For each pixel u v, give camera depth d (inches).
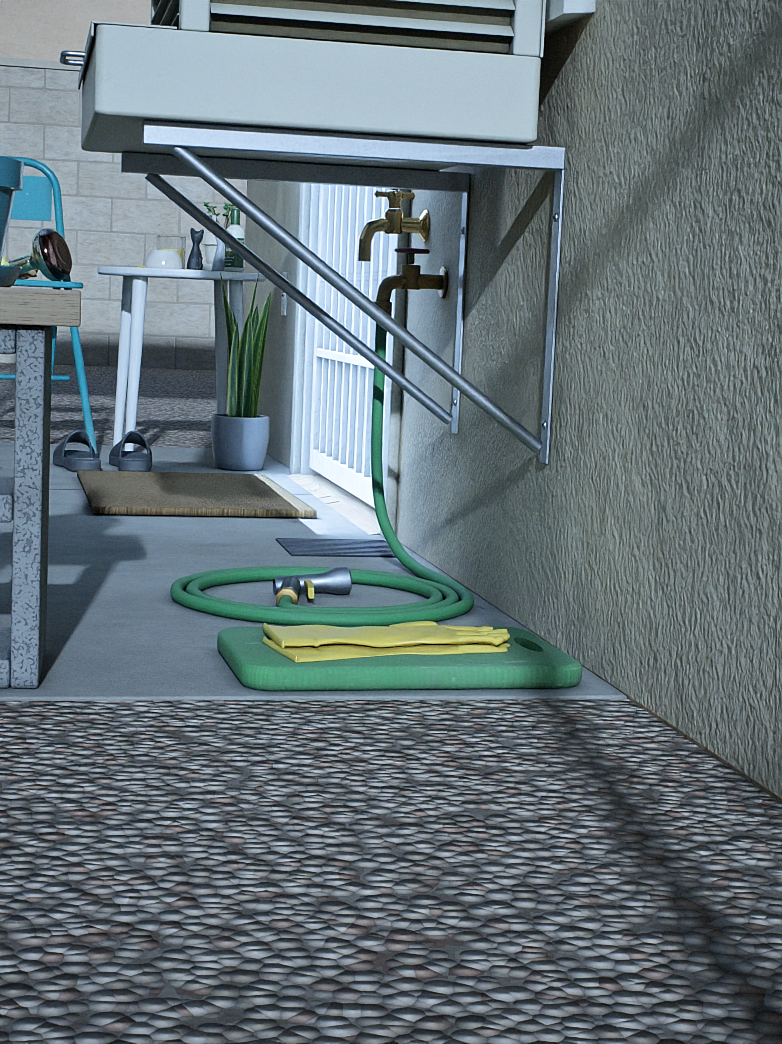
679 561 72.34
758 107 65.31
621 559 79.36
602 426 82.31
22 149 412.21
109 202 417.78
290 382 180.19
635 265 78.23
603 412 82.20
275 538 125.16
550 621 89.88
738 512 66.45
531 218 94.59
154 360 424.70
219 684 76.73
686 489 71.71
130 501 140.38
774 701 62.98
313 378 168.69
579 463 85.63
